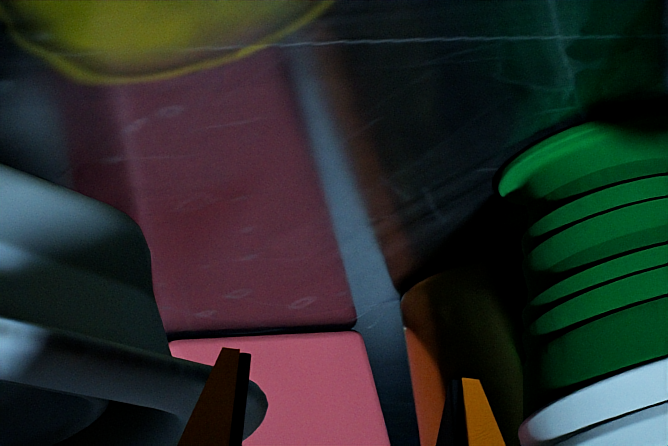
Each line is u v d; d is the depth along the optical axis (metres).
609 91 0.427
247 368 0.283
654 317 0.414
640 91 0.433
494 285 0.522
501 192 0.468
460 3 0.359
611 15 0.383
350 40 0.363
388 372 0.647
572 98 0.426
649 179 0.436
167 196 0.422
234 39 0.349
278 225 0.461
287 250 0.483
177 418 0.346
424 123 0.417
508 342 0.513
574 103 0.429
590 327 0.421
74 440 0.378
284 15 0.344
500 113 0.423
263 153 0.410
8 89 0.345
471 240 0.516
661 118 0.443
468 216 0.494
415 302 0.535
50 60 0.338
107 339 0.316
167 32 0.337
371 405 0.563
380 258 0.511
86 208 0.326
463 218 0.494
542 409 0.424
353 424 0.556
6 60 0.333
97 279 0.323
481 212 0.493
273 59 0.362
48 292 0.304
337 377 0.560
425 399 0.527
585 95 0.426
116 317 0.323
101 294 0.322
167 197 0.422
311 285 0.520
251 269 0.491
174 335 0.534
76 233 0.321
